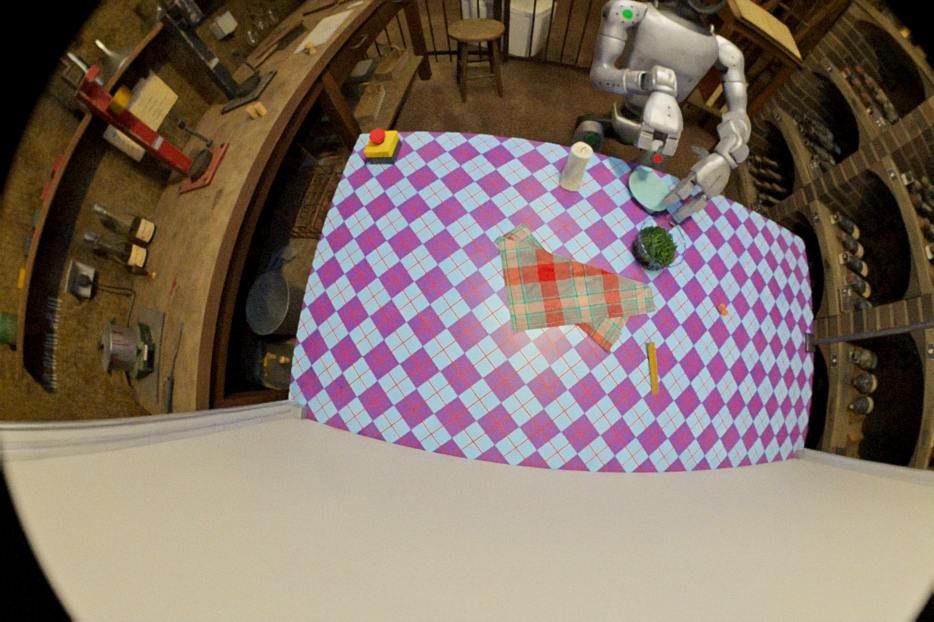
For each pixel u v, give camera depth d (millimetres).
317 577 145
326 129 1263
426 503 326
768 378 550
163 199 504
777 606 87
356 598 138
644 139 457
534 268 571
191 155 522
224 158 507
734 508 309
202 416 281
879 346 516
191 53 254
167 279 465
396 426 546
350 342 566
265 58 578
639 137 461
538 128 1495
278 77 547
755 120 991
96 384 304
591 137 736
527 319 569
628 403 549
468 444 542
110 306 373
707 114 1386
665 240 556
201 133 535
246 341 1119
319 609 113
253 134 512
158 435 191
